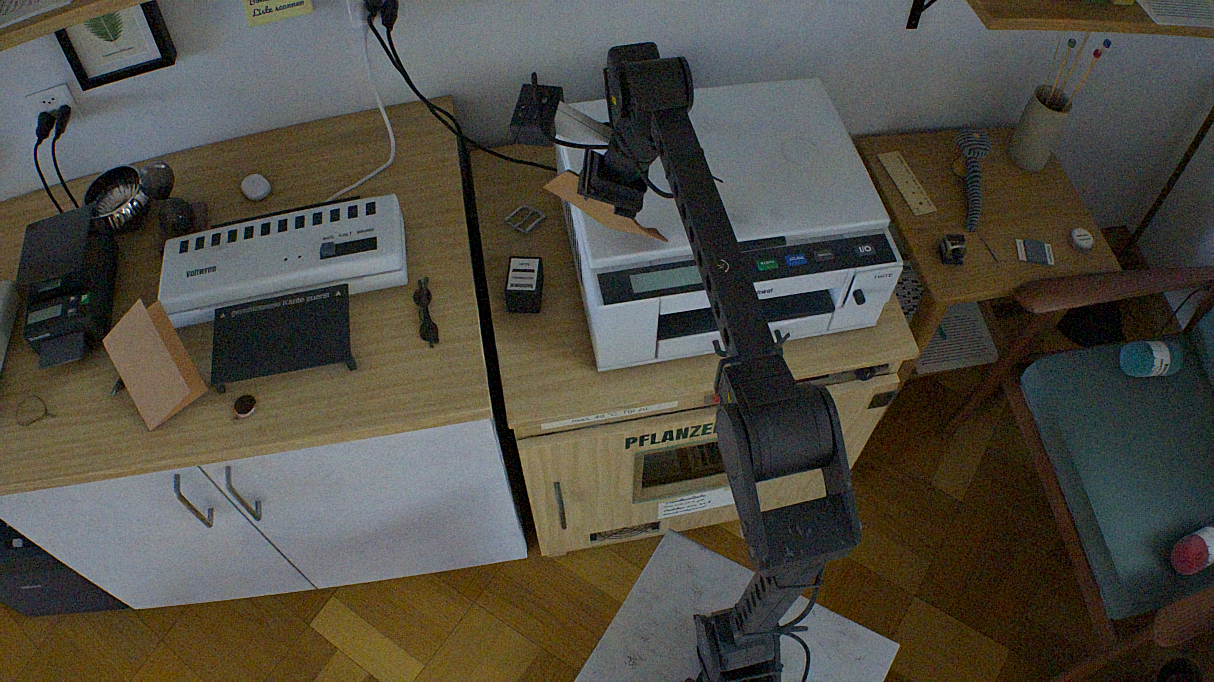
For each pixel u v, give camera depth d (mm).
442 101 1405
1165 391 1551
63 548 1291
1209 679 1635
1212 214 1829
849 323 1284
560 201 1424
